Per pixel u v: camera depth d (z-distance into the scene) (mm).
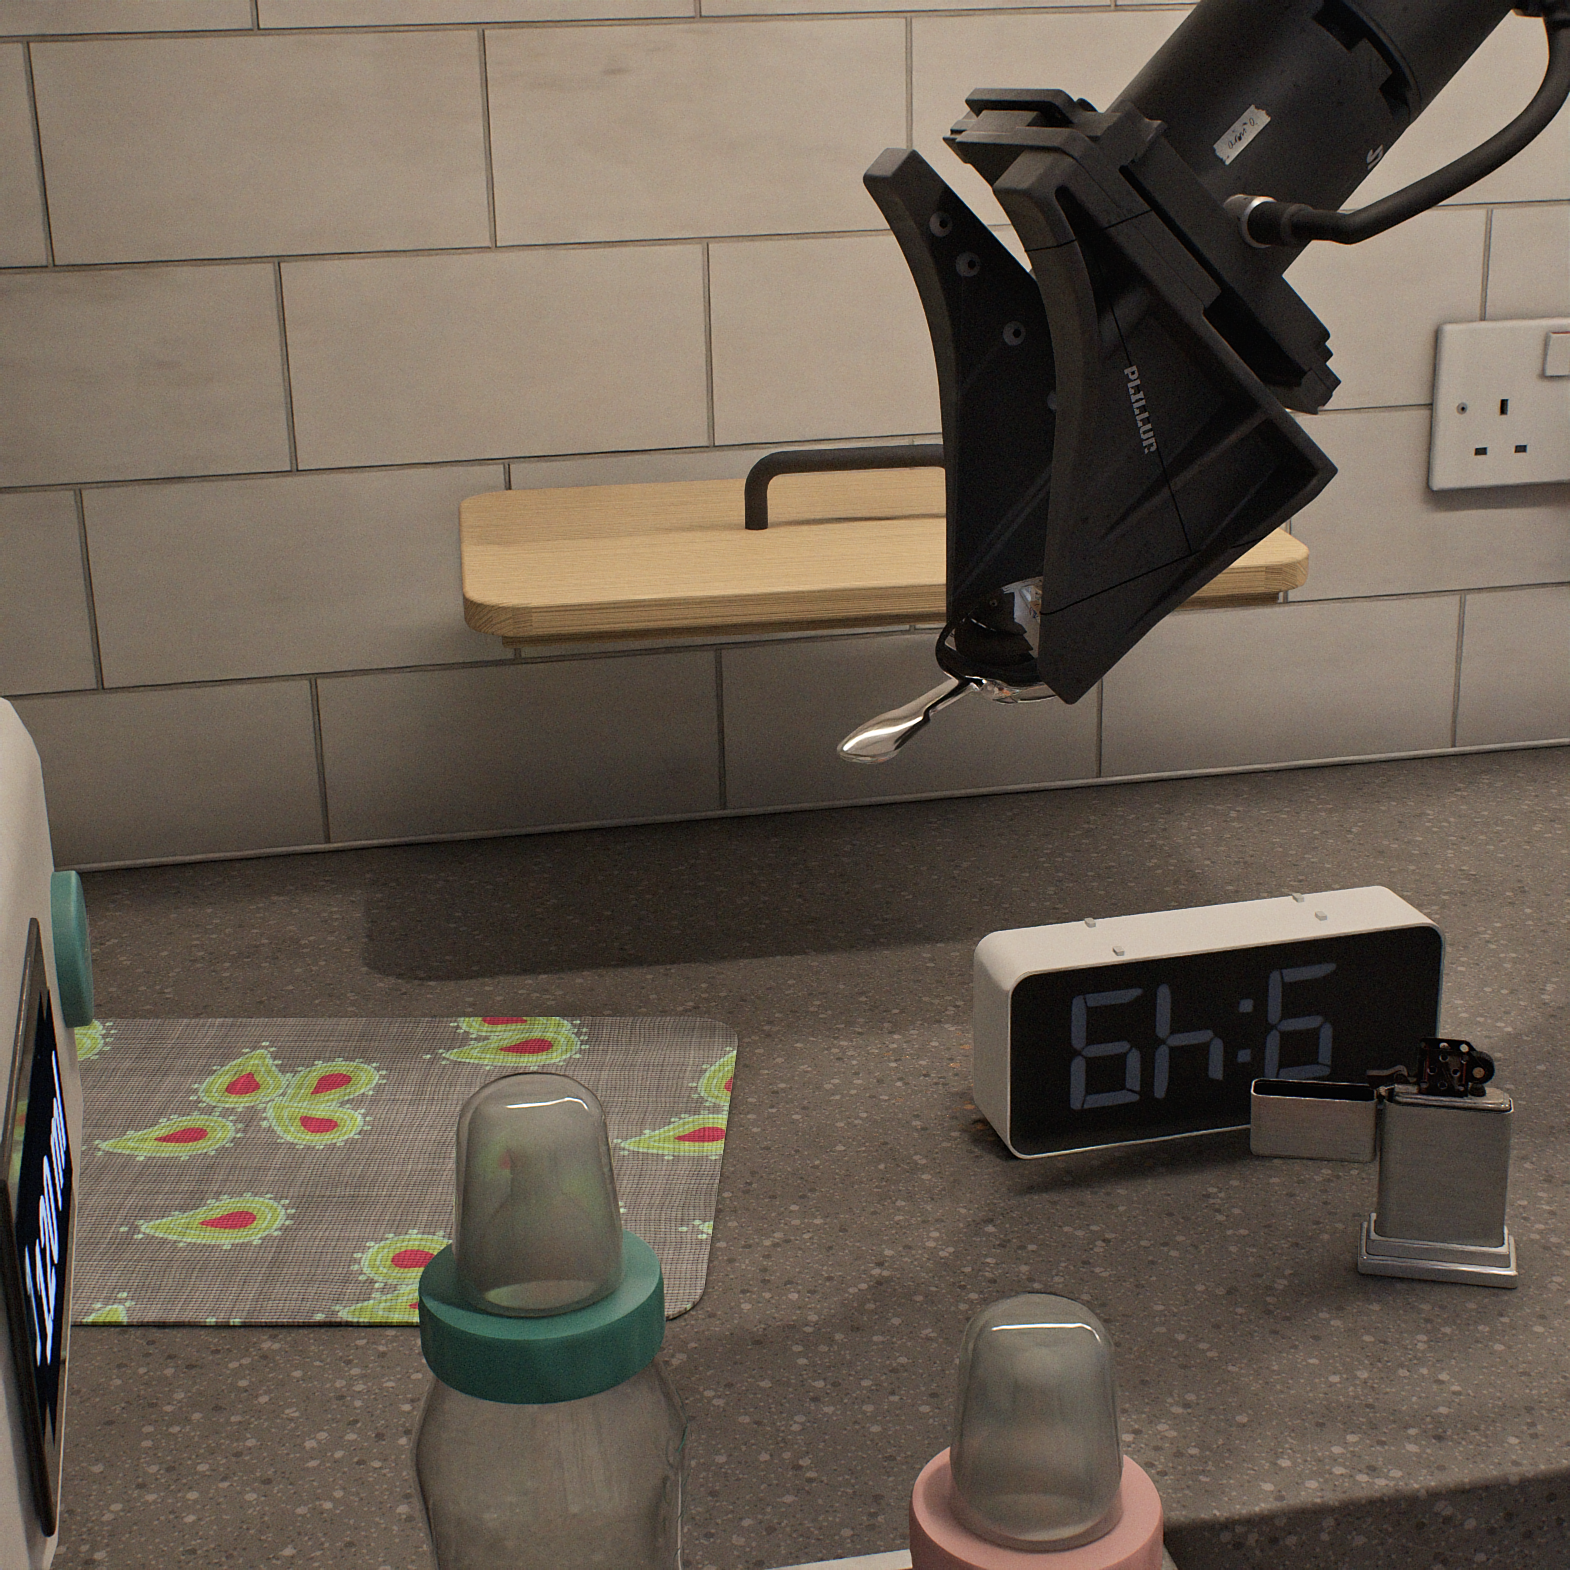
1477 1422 721
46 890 386
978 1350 764
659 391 1170
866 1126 912
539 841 1215
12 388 1113
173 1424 735
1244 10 553
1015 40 1151
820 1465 708
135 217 1100
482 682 1198
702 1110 923
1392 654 1288
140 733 1174
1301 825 1212
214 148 1097
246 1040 992
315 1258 824
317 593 1169
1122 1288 798
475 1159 889
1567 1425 719
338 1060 972
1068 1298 792
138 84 1083
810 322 1174
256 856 1200
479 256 1134
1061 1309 786
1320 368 555
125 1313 793
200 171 1099
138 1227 847
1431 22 552
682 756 1230
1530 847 1176
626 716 1218
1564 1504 703
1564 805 1231
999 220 1176
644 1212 849
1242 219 537
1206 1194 856
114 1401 748
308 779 1197
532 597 940
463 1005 1026
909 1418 730
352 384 1142
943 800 1260
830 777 1249
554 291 1146
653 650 1210
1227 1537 684
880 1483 699
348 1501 696
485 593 948
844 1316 785
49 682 1158
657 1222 842
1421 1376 745
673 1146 895
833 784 1251
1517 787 1259
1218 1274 805
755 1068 961
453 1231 839
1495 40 1195
